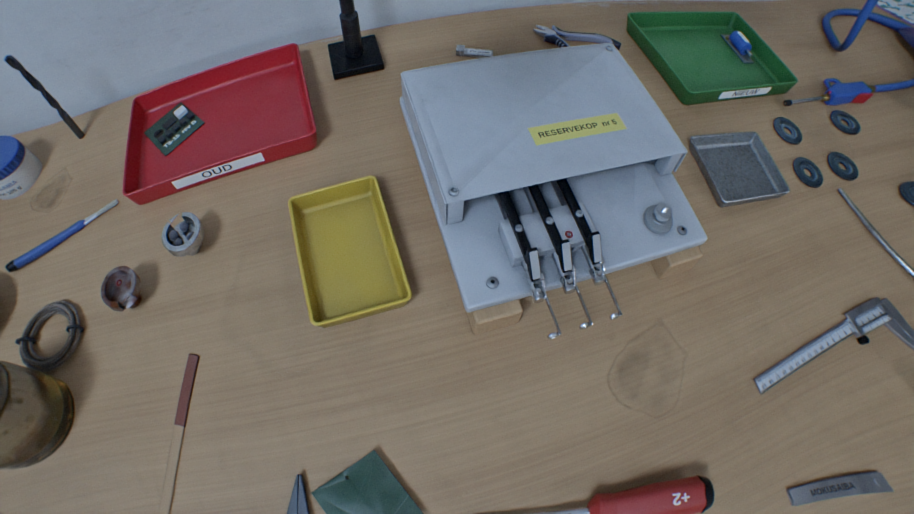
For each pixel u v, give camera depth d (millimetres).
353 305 413
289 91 538
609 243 398
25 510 319
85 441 346
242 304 415
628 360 392
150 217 459
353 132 509
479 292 377
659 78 562
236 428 361
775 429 354
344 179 480
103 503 322
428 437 363
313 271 427
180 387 376
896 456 341
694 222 409
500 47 579
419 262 436
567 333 404
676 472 343
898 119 552
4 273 425
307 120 513
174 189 463
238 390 377
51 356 374
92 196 474
